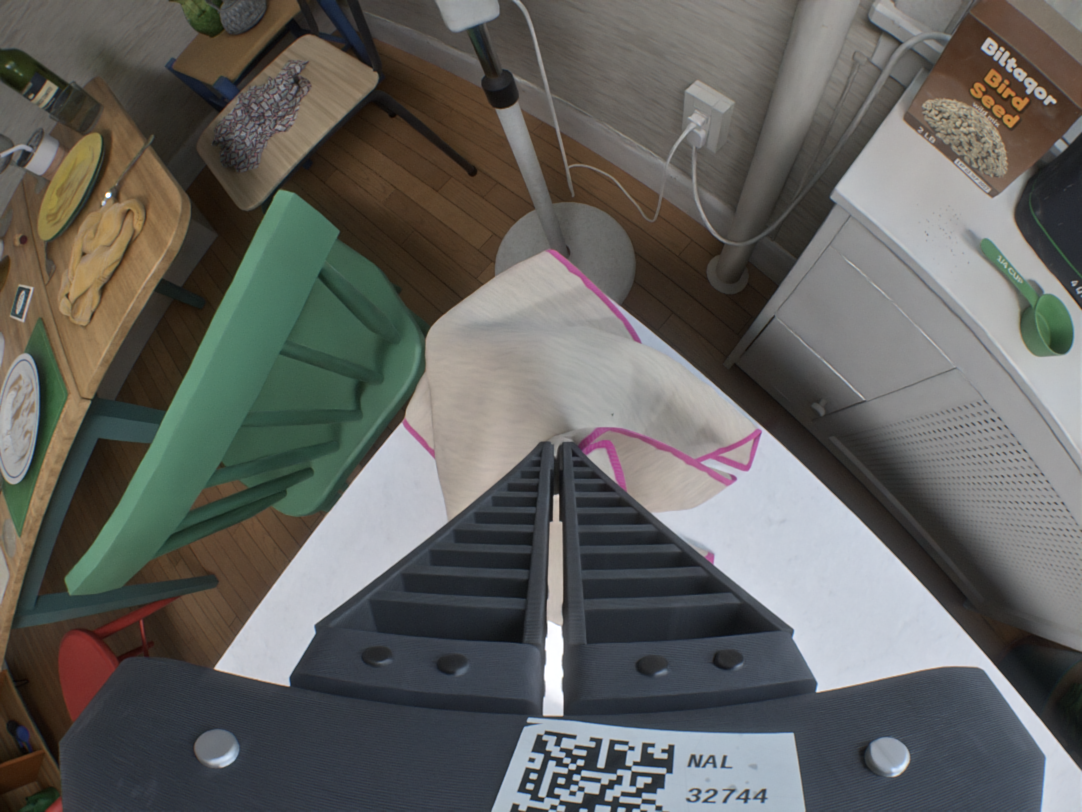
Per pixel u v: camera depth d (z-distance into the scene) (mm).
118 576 370
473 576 94
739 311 1109
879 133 368
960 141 322
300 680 64
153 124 1199
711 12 549
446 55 1240
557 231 997
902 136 364
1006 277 331
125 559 354
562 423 233
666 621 84
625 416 257
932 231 350
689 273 1139
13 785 1029
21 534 505
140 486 322
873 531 992
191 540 507
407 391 738
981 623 895
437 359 292
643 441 203
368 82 833
